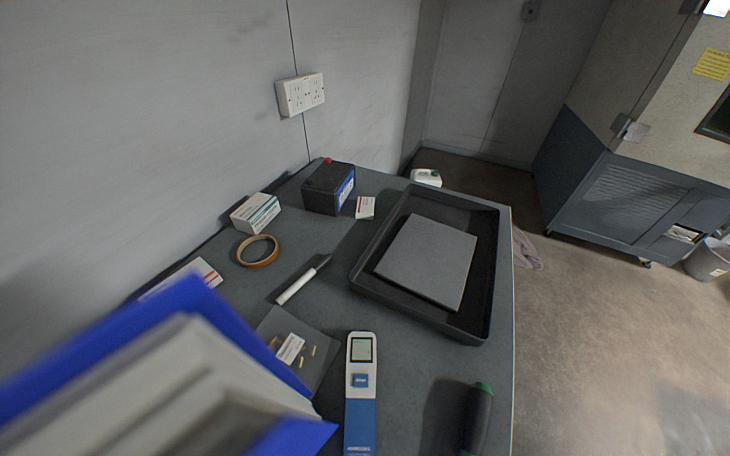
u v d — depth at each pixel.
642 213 1.221
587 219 1.397
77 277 0.303
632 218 1.268
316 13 0.585
